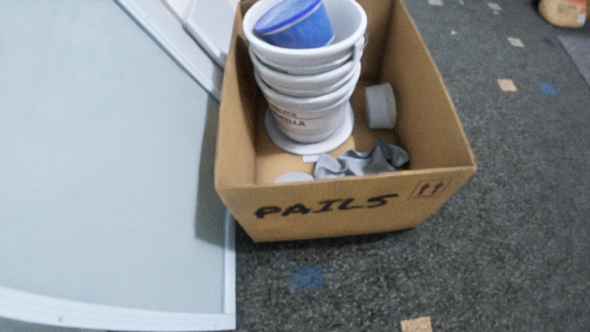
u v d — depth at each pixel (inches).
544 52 31.99
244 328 19.56
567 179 23.11
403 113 23.14
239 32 20.87
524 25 34.91
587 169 23.41
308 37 17.16
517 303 18.66
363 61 27.31
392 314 19.43
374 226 20.51
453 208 22.81
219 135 14.77
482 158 24.79
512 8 37.11
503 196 22.92
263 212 16.45
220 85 26.61
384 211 17.78
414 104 20.49
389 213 18.18
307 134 24.16
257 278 21.25
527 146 25.12
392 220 19.54
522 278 19.51
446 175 13.57
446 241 21.59
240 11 21.33
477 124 26.58
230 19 28.75
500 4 37.50
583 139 25.14
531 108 27.34
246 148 21.71
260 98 29.07
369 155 24.89
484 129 26.27
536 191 22.85
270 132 26.51
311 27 16.80
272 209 16.10
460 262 20.72
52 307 8.60
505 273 19.89
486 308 18.85
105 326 10.60
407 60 20.65
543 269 19.58
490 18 35.37
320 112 21.32
